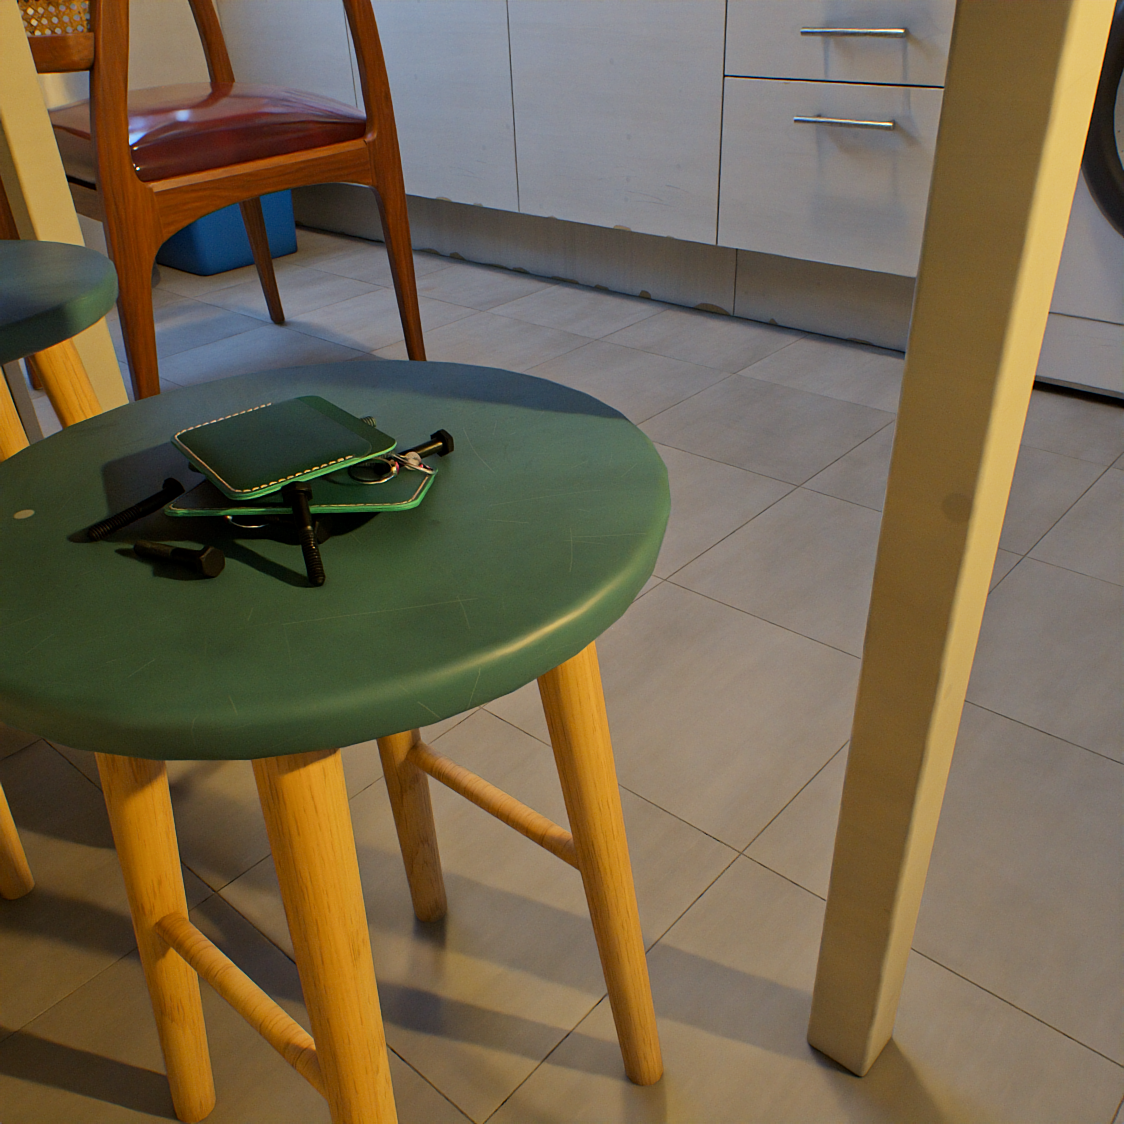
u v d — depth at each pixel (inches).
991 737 37.96
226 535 16.31
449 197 90.85
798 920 31.35
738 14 66.49
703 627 44.65
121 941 31.69
